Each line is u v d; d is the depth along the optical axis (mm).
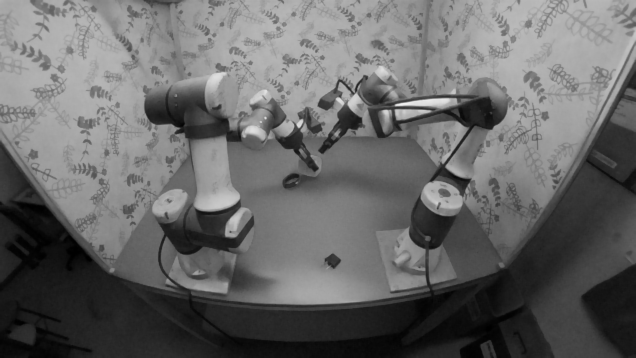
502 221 467
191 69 847
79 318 857
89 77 348
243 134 476
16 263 952
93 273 1214
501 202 475
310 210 669
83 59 313
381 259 514
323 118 1041
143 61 569
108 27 362
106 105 436
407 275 455
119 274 430
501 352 552
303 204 692
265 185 779
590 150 196
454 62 624
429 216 379
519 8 275
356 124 560
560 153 268
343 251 541
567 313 434
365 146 1011
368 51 843
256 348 1001
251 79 909
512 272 837
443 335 980
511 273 843
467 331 853
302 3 709
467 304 912
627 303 216
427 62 822
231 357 935
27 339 387
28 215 1120
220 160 328
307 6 718
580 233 452
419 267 451
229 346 992
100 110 414
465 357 791
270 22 755
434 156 882
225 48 808
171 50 731
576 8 155
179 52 774
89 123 379
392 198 703
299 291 451
